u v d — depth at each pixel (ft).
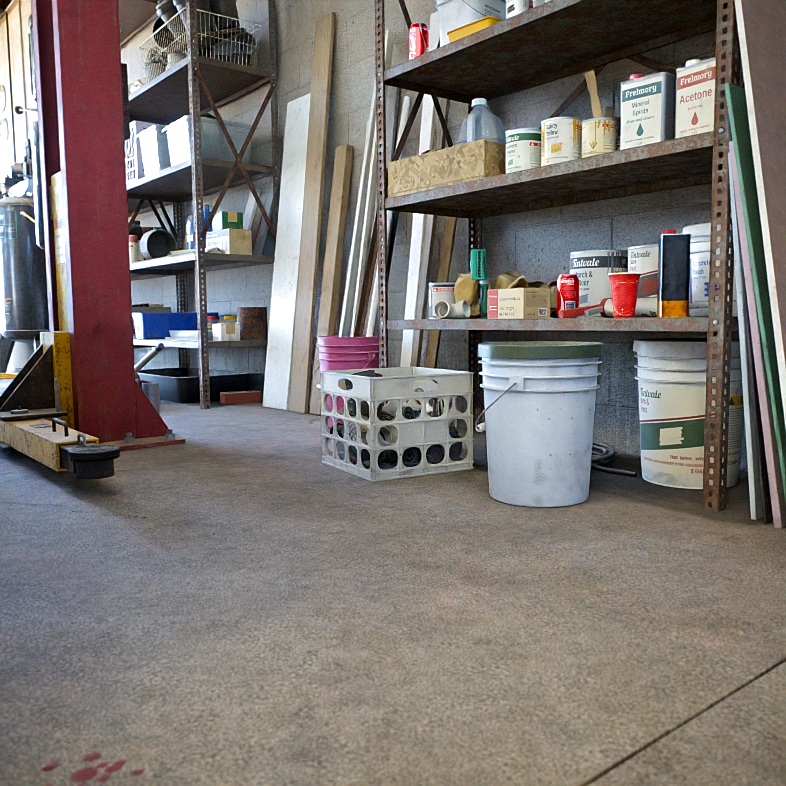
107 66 8.458
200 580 4.208
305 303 11.633
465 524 5.289
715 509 5.561
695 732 2.623
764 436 5.126
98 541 4.975
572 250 8.324
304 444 8.736
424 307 9.509
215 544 4.880
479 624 3.565
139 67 17.377
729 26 5.235
